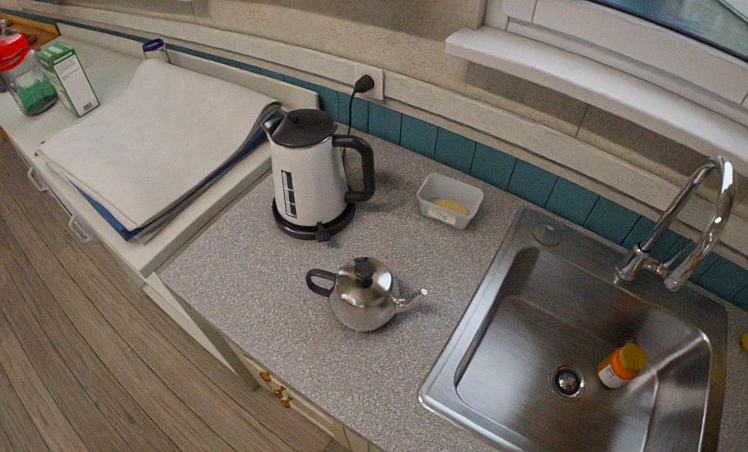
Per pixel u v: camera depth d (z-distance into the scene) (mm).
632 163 655
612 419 689
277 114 999
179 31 1167
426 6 695
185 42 1221
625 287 698
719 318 638
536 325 839
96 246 1936
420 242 781
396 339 649
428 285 717
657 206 652
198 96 996
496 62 613
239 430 1359
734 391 541
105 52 1524
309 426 1378
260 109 937
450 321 668
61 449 1246
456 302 692
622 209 727
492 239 784
